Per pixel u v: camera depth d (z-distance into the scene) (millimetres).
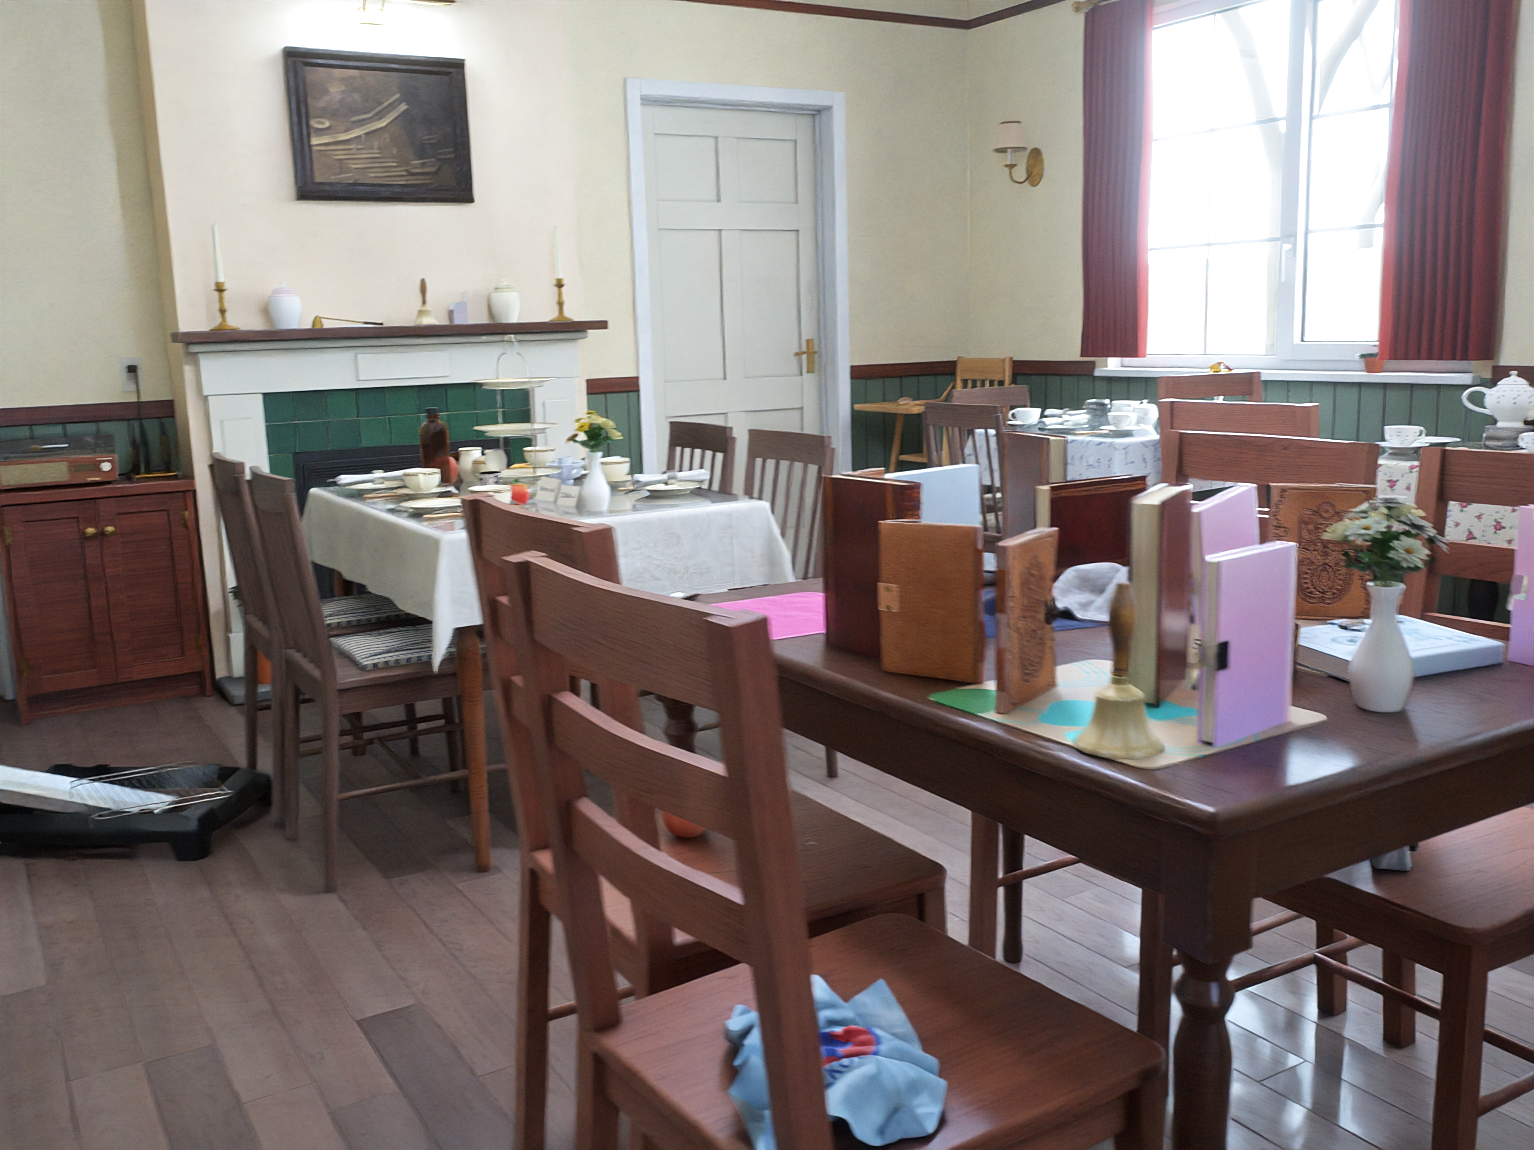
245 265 4541
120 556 4382
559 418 5126
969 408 4496
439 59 4725
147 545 4425
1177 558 1485
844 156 5988
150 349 4705
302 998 2478
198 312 4488
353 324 4745
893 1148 1201
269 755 3922
